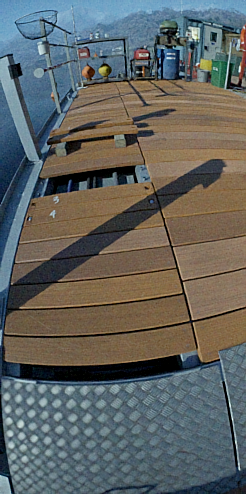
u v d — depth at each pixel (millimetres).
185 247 744
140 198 921
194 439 335
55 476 251
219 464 264
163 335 552
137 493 224
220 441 317
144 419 391
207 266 688
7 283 672
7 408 384
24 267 717
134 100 2012
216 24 4792
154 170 1056
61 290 657
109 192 958
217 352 502
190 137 1321
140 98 2069
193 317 580
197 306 601
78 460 300
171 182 987
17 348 523
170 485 238
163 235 784
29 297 640
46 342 543
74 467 282
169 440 342
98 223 837
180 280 693
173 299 622
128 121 1330
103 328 574
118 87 2625
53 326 577
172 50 2552
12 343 532
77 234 806
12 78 716
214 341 525
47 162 1192
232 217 827
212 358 493
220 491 193
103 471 279
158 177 1016
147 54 2592
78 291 654
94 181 1185
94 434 361
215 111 1776
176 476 258
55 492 207
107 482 252
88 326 578
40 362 500
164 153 1171
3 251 767
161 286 654
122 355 520
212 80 2875
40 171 1135
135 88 2508
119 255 737
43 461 283
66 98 2359
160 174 1031
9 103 851
